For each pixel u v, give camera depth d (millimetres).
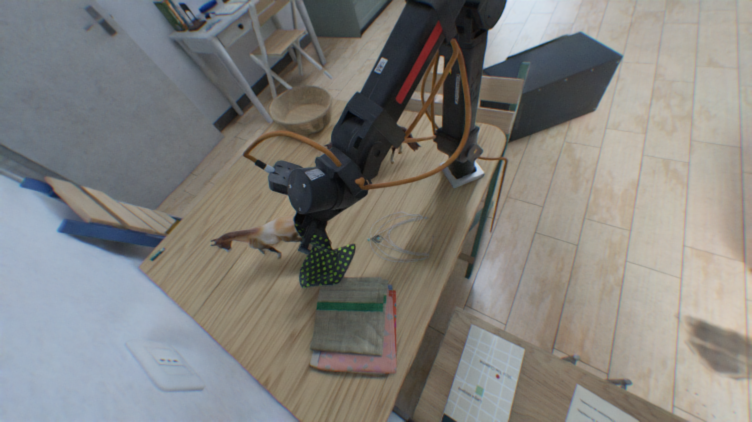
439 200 661
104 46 1628
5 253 441
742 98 1383
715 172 1225
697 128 1358
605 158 1395
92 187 1753
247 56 2491
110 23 1624
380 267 605
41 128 1507
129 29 1790
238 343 592
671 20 1807
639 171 1316
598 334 1020
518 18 2268
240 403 433
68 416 244
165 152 2051
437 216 639
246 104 2611
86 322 394
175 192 2168
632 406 514
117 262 734
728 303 975
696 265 1058
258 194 832
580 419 522
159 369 373
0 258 419
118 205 964
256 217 782
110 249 810
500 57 2051
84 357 325
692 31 1709
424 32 327
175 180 2163
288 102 1009
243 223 782
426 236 618
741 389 857
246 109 2595
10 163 1471
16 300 349
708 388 876
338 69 2563
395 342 514
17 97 1411
